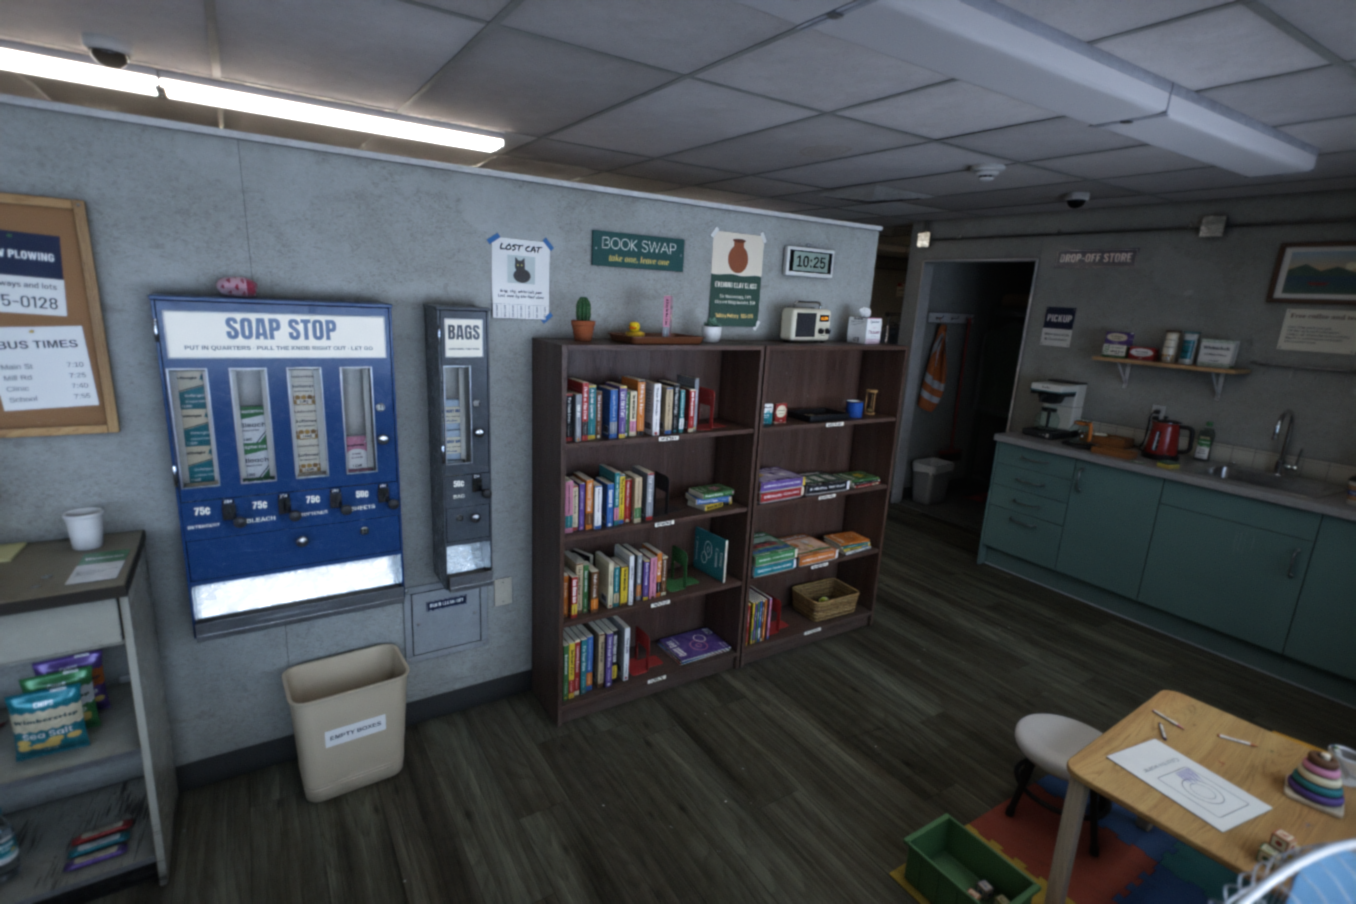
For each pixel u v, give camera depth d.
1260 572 3.289
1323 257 3.421
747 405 2.871
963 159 3.065
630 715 2.737
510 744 2.529
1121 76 1.795
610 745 2.552
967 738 2.715
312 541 2.103
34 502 1.868
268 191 1.991
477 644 2.680
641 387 2.552
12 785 1.670
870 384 3.456
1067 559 4.055
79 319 1.823
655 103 2.407
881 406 3.408
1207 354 3.742
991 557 4.545
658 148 3.157
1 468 1.817
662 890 1.954
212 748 2.250
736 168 3.559
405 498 2.404
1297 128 2.347
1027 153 2.887
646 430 2.639
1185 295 3.922
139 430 1.954
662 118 2.597
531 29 1.784
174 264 1.913
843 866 2.071
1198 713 2.098
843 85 2.096
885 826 2.237
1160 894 2.040
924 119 2.443
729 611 3.113
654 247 2.706
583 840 2.112
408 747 2.486
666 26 1.700
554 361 2.356
